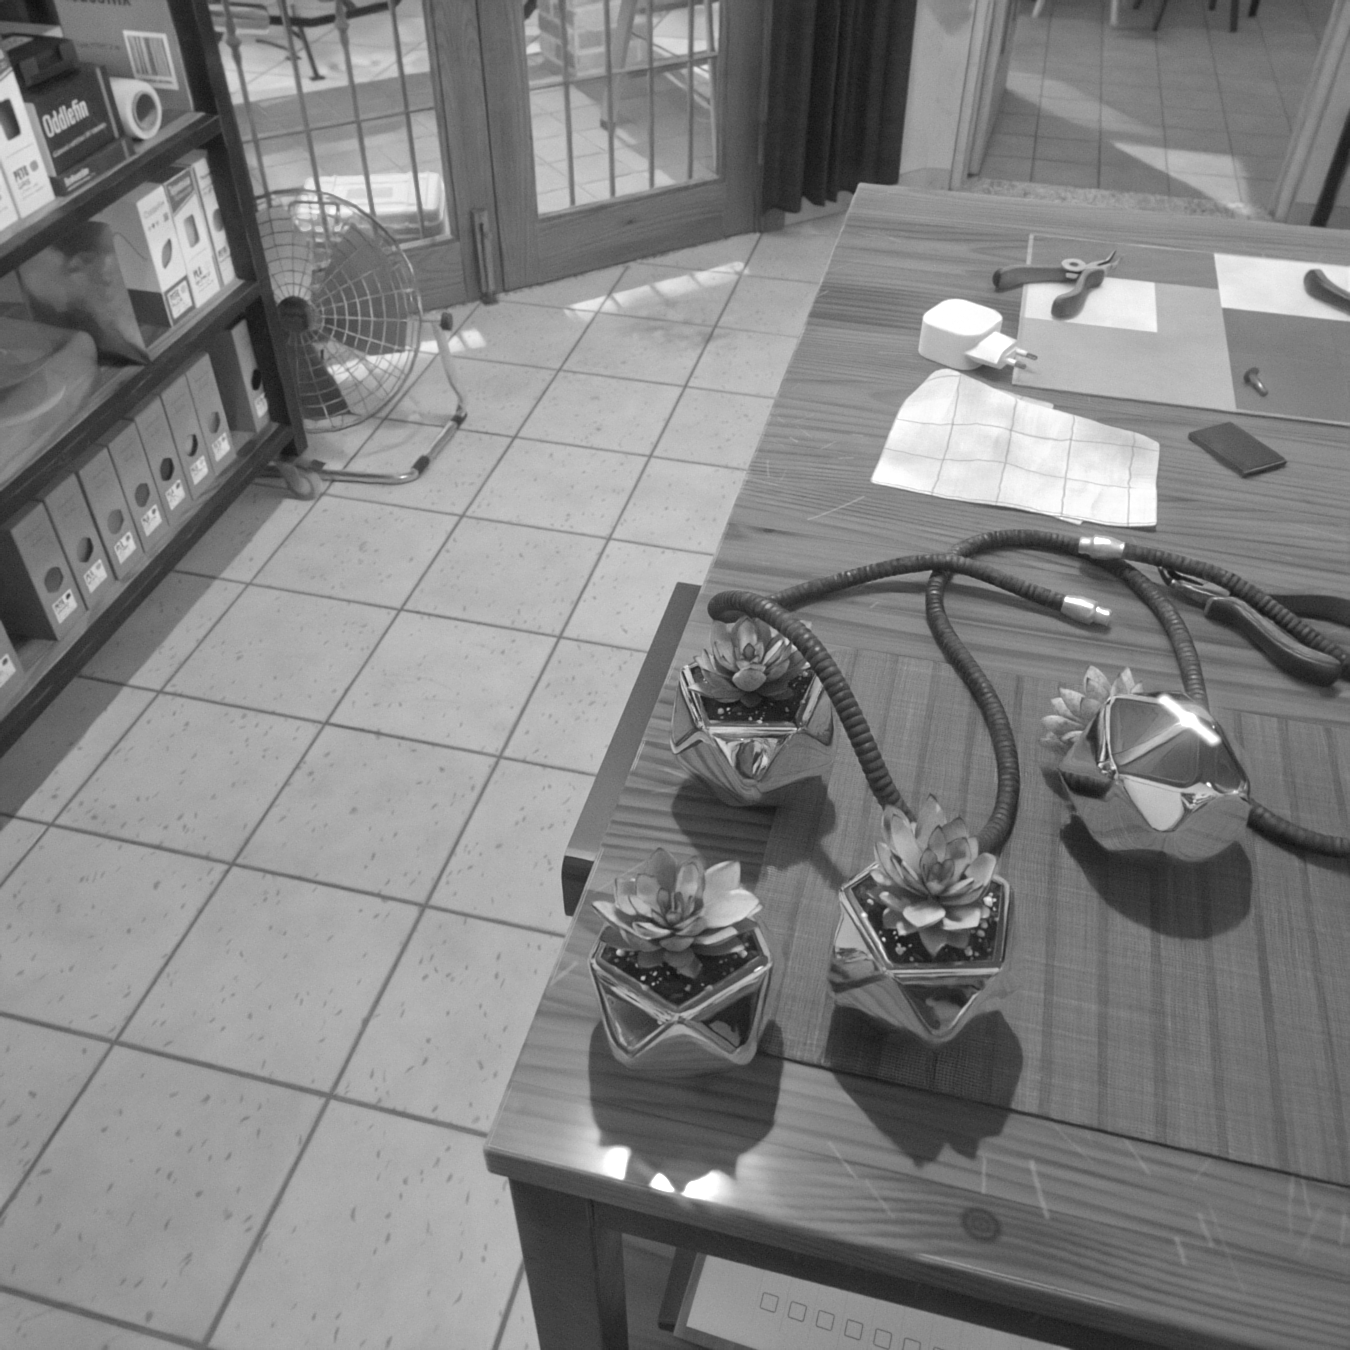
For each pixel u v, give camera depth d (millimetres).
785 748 624
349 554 2368
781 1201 518
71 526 1896
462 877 1799
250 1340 1338
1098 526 871
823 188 3304
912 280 1158
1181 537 862
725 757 628
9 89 1635
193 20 1911
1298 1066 562
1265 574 831
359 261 2411
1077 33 4857
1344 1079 557
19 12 2191
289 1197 1453
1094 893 633
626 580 2311
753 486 907
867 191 1315
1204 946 610
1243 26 4931
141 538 2063
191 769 1955
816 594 806
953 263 1186
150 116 1925
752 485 908
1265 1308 487
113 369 1958
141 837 1853
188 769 1955
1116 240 1225
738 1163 530
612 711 2054
